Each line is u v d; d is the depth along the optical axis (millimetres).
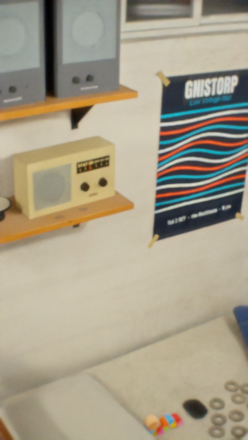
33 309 1999
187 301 2401
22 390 2117
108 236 2049
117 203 1756
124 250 2112
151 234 2151
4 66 1417
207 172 2178
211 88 2034
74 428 1739
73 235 1968
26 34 1416
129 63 1823
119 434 1722
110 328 2229
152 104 1930
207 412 1944
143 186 2045
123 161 1958
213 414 1951
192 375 2128
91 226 1993
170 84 1935
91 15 1486
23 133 1726
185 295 2380
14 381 2079
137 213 2078
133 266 2166
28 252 1898
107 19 1512
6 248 1848
